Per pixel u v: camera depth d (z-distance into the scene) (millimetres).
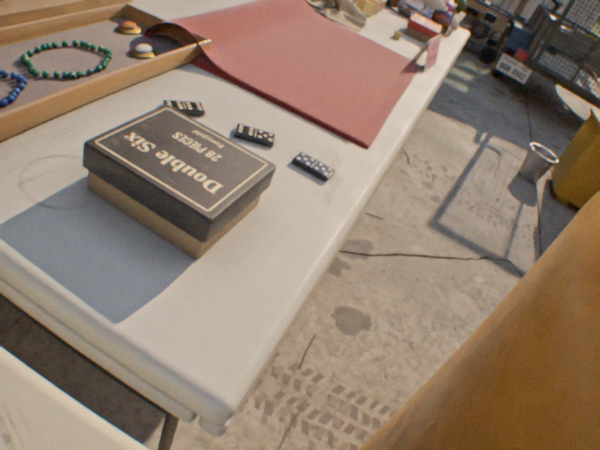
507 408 315
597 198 402
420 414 490
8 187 364
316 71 778
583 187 2608
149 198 363
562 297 320
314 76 757
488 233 2114
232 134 546
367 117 704
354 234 1747
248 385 320
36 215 354
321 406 1162
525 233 2253
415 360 1386
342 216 499
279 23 910
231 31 767
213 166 400
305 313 1378
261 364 336
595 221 353
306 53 831
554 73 3734
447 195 2243
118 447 252
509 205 2422
